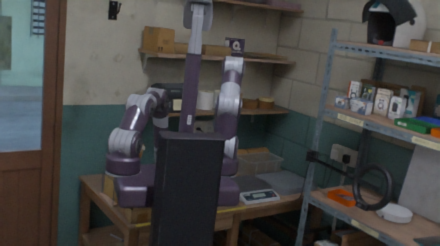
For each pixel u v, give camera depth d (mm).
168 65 2749
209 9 1563
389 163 2487
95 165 2647
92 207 2702
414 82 2351
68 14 2357
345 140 2723
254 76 3134
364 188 2575
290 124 3097
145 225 2096
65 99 2457
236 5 2872
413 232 2066
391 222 2148
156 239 1566
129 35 2567
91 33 2446
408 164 2396
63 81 2427
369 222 2118
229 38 2753
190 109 1590
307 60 2952
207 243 1622
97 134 2607
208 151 1537
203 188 1565
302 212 2442
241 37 2994
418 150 2322
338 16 2734
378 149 2541
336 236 2534
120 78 2600
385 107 2181
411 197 2321
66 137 2511
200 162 1538
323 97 2299
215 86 2976
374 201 2393
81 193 2604
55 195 2558
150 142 2811
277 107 3128
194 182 1549
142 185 1605
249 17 2990
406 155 2403
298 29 3006
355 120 2142
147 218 2127
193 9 1529
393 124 2017
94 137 2601
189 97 1579
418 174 2307
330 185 2829
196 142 1516
